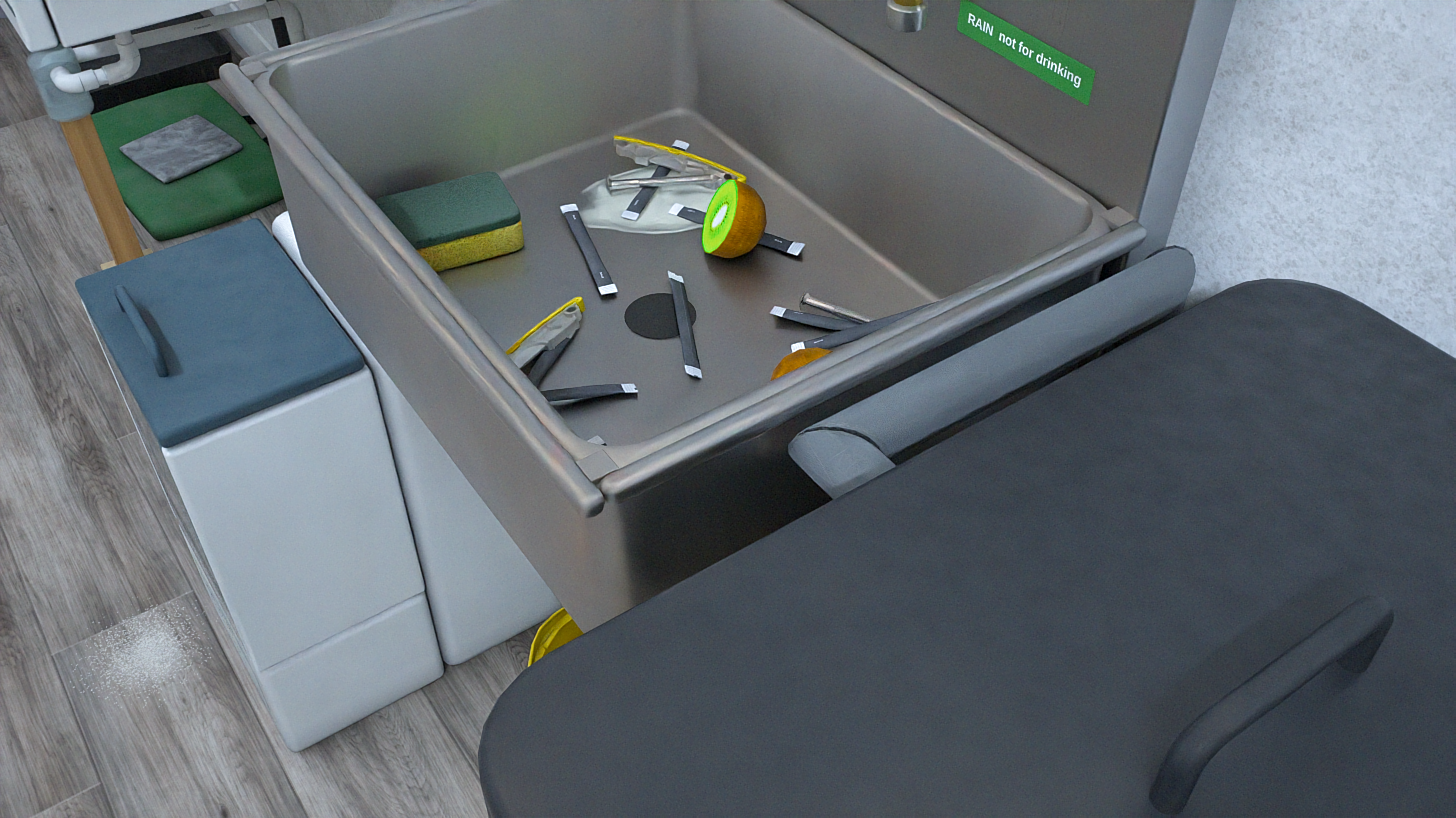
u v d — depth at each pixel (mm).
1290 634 489
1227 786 443
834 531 526
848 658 481
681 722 461
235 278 1255
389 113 939
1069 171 772
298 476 1208
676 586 507
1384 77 625
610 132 1067
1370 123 641
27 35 1310
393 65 919
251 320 1209
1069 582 507
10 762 1438
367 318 844
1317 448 560
